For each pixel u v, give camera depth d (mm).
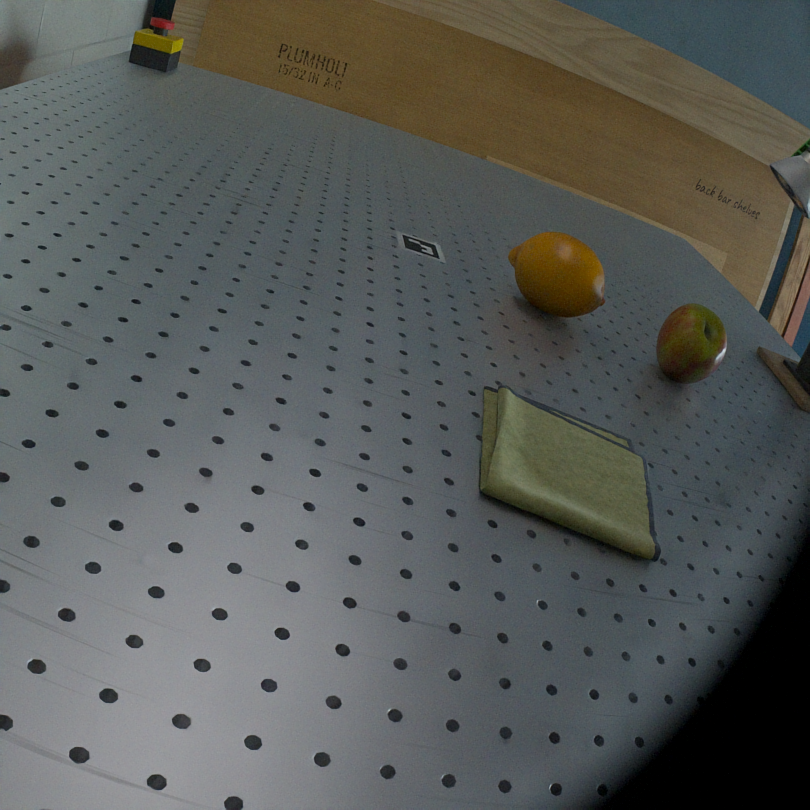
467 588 237
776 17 1288
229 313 436
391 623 220
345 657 204
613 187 1570
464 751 159
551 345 471
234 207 615
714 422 381
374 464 315
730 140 1407
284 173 745
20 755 156
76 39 1553
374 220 663
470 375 413
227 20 1876
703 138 1436
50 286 425
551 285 501
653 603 216
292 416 344
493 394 387
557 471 312
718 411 398
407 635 214
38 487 269
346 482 300
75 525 253
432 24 1690
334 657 204
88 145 696
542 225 796
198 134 818
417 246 618
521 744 158
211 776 156
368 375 393
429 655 204
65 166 626
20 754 157
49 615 210
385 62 1751
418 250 609
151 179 640
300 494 289
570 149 1604
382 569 248
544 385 410
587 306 489
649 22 1501
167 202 594
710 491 299
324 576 243
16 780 148
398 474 309
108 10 1689
